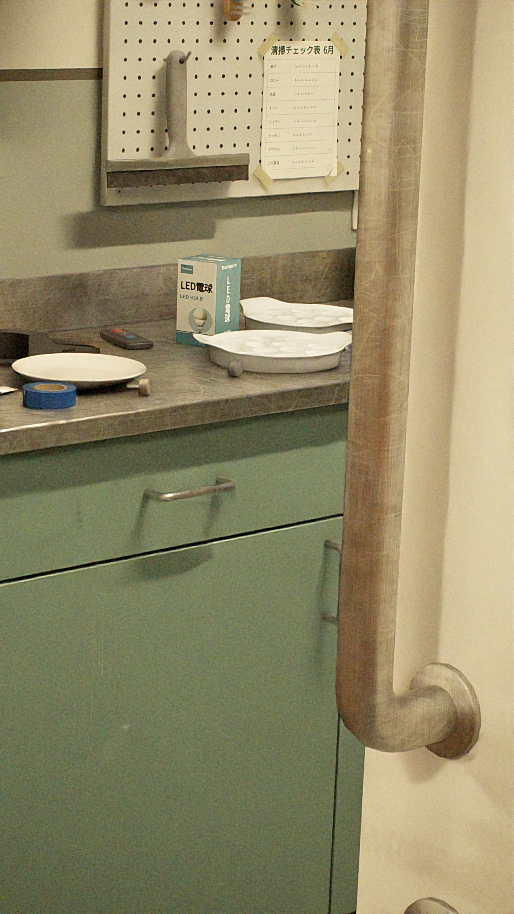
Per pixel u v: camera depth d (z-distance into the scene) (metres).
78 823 2.548
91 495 2.457
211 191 3.024
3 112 2.799
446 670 0.809
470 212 0.773
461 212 0.776
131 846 2.612
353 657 0.771
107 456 2.460
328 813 2.834
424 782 0.832
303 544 2.698
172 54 2.889
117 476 2.476
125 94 2.889
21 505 2.393
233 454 2.588
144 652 2.560
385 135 0.724
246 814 2.733
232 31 2.988
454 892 0.827
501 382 0.772
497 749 0.798
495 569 0.787
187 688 2.619
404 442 0.756
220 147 3.018
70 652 2.485
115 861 2.600
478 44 0.759
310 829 2.818
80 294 2.915
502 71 0.751
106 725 2.545
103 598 2.501
